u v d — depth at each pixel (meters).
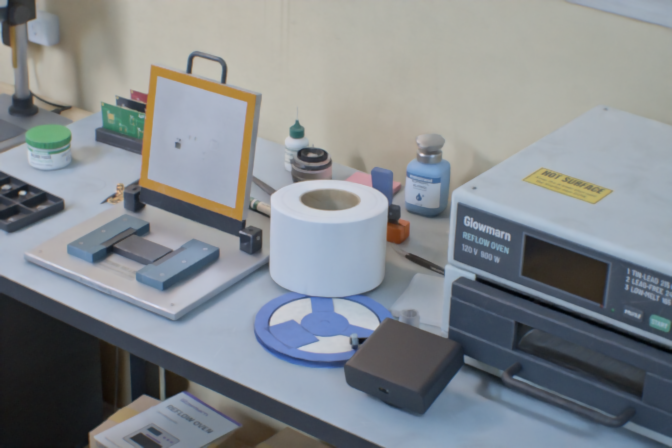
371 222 1.983
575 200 1.763
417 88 2.293
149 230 2.143
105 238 2.092
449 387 1.836
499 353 1.789
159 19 2.570
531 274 1.745
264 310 1.965
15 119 2.639
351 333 1.920
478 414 1.786
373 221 1.985
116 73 2.681
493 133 2.238
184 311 1.960
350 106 2.385
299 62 2.415
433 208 2.231
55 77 2.784
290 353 1.874
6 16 2.550
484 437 1.744
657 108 2.057
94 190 2.290
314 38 2.380
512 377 1.747
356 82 2.360
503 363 1.790
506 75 2.188
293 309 1.972
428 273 2.089
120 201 2.245
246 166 2.067
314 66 2.400
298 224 1.971
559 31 2.108
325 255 1.976
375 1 2.283
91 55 2.704
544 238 1.717
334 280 1.989
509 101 2.201
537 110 2.177
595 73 2.097
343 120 2.403
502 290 1.874
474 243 1.782
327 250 1.973
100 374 2.911
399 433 1.747
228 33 2.486
